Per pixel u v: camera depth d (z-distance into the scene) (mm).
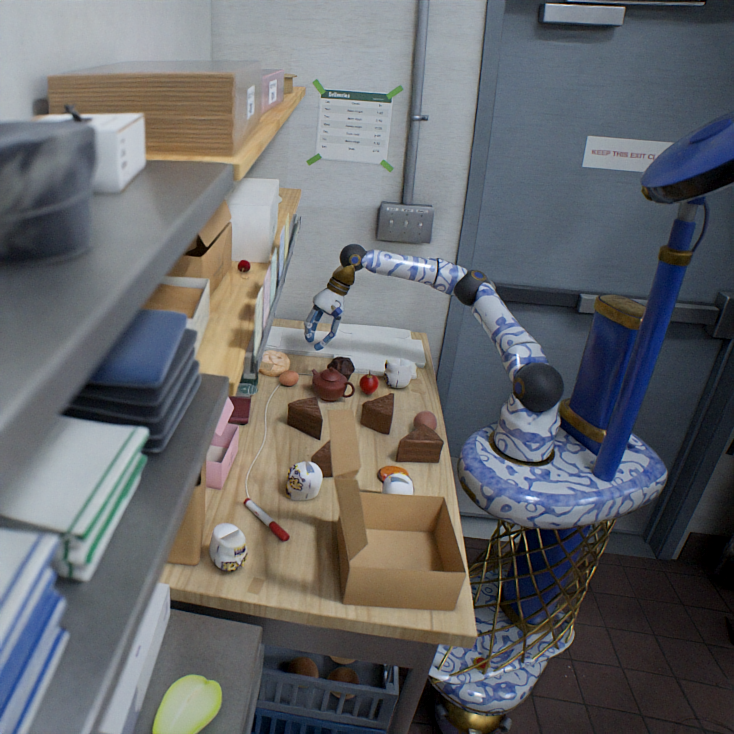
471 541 2333
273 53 1882
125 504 623
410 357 1870
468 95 1762
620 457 1243
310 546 1214
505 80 1801
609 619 1932
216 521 1293
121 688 860
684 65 1626
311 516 1293
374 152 1912
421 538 1207
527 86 1787
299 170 2007
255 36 1876
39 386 295
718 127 959
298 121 1945
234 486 1393
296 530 1257
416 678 1102
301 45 1848
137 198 597
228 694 924
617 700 1674
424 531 1222
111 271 421
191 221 560
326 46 1828
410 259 1610
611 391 1328
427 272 1595
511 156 1885
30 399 287
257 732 1439
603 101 1734
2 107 796
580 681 1739
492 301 1491
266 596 1105
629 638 1859
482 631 1668
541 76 1763
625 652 1814
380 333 2023
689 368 1957
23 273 423
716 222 1759
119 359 690
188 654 997
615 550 2206
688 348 1933
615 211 1846
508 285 2028
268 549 1213
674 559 2142
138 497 641
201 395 818
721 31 1566
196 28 1723
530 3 1691
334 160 1961
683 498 2038
